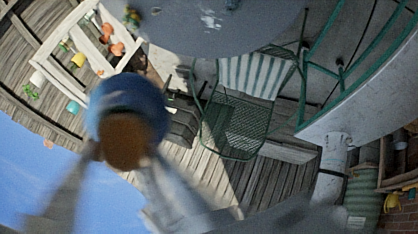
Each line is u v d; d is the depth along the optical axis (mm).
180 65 1998
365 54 648
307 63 945
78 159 80
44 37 1228
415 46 137
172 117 1914
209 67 1812
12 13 737
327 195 472
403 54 178
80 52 1081
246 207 1697
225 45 473
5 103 912
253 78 834
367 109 381
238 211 61
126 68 2506
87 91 1353
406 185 432
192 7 395
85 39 990
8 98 927
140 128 95
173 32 506
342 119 490
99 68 1225
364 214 806
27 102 1187
